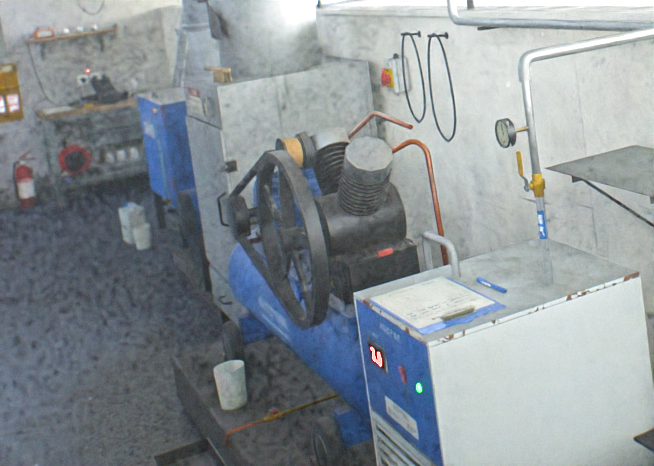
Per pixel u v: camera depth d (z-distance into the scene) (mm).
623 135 3354
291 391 3950
